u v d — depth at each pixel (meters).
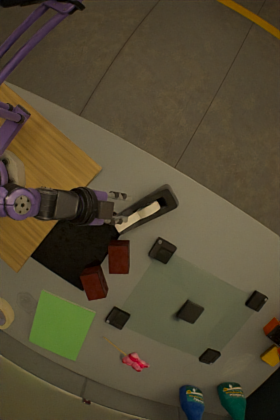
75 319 0.722
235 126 1.469
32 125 0.639
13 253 0.696
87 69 1.472
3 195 0.332
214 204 0.657
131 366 0.751
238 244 0.668
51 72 1.486
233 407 0.611
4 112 0.444
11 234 0.687
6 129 0.556
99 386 0.761
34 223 0.678
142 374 0.755
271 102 1.422
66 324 0.728
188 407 0.633
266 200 1.522
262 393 0.760
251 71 1.399
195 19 1.364
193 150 1.510
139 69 1.454
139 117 1.501
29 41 0.316
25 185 0.664
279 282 0.677
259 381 0.745
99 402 0.678
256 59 1.379
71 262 0.705
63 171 0.652
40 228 0.679
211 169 1.519
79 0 0.285
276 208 1.524
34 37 0.314
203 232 0.670
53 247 0.702
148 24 1.396
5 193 0.335
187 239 0.675
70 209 0.430
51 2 0.286
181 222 0.670
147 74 1.457
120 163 0.657
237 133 1.474
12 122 0.553
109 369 0.759
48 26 0.307
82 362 0.762
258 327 0.704
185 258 0.683
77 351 0.743
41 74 1.491
